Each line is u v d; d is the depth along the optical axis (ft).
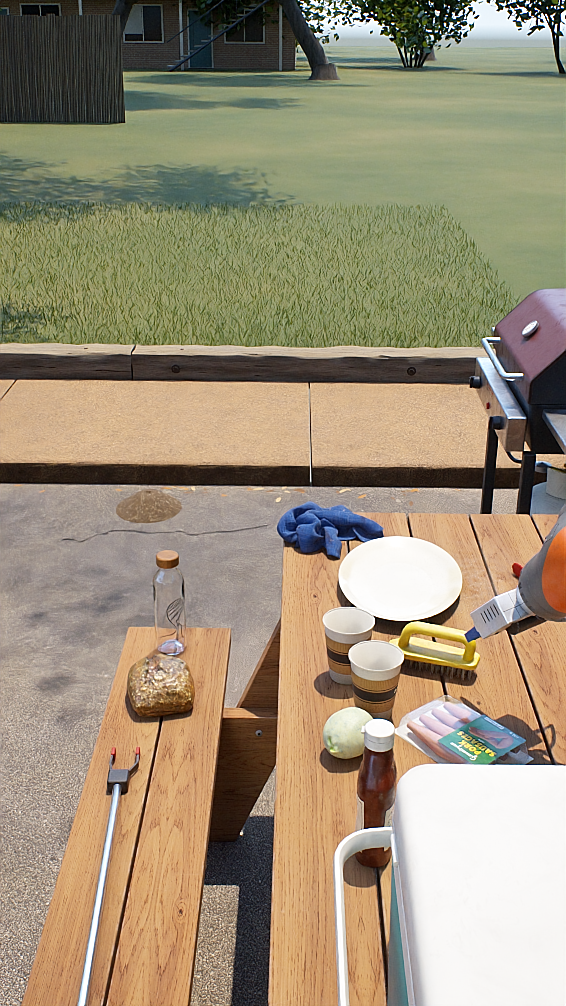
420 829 3.343
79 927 5.743
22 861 8.139
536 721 5.723
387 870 4.706
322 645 6.405
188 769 6.964
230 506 14.138
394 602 6.846
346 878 4.660
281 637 6.488
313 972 4.198
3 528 13.480
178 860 6.207
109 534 13.342
